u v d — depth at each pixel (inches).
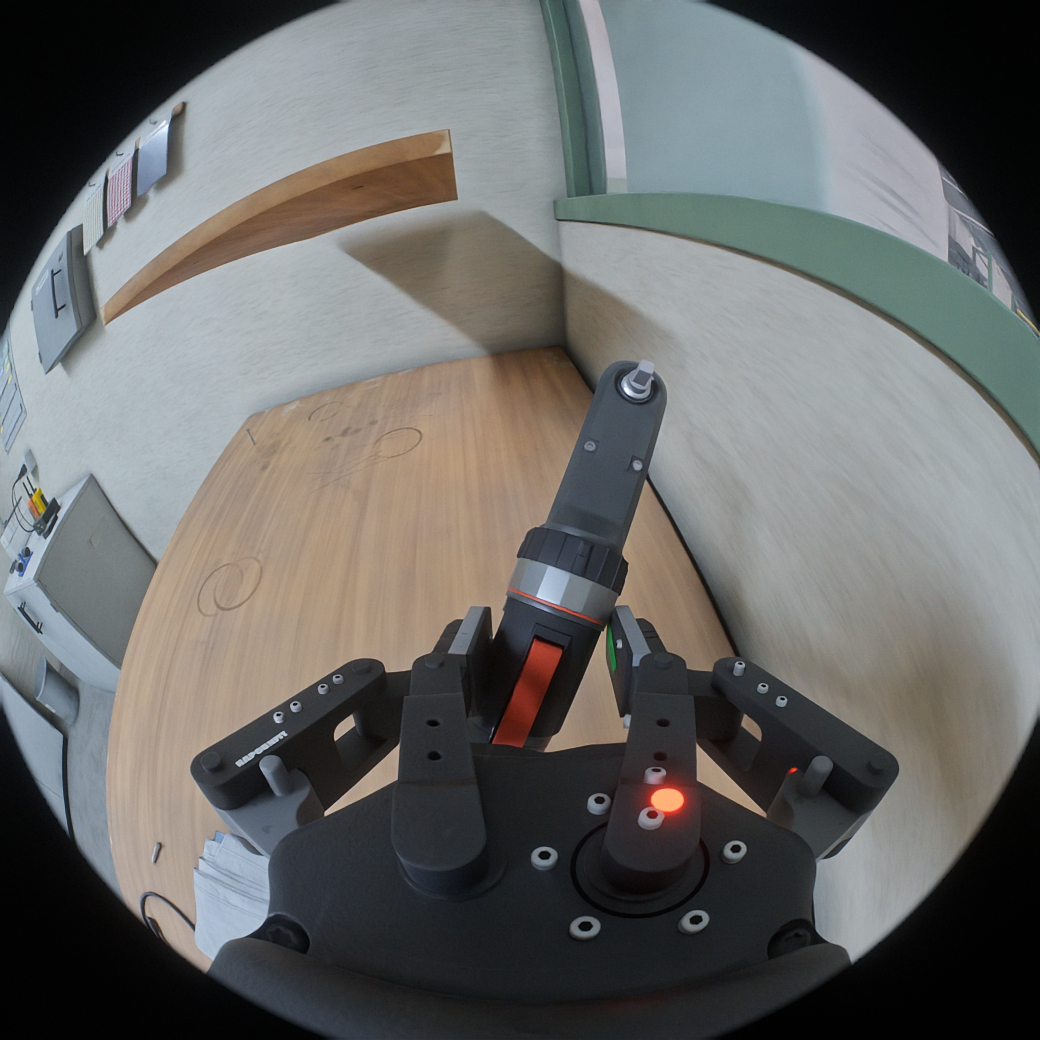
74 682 32.66
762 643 9.63
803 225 4.35
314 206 6.61
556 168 18.59
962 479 2.81
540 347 28.94
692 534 13.86
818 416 6.33
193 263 5.75
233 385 25.56
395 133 14.83
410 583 13.59
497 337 27.87
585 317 21.88
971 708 2.06
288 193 4.53
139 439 25.36
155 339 19.62
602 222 14.27
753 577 9.99
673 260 10.24
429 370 27.21
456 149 16.72
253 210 4.50
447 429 20.70
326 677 3.23
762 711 2.52
